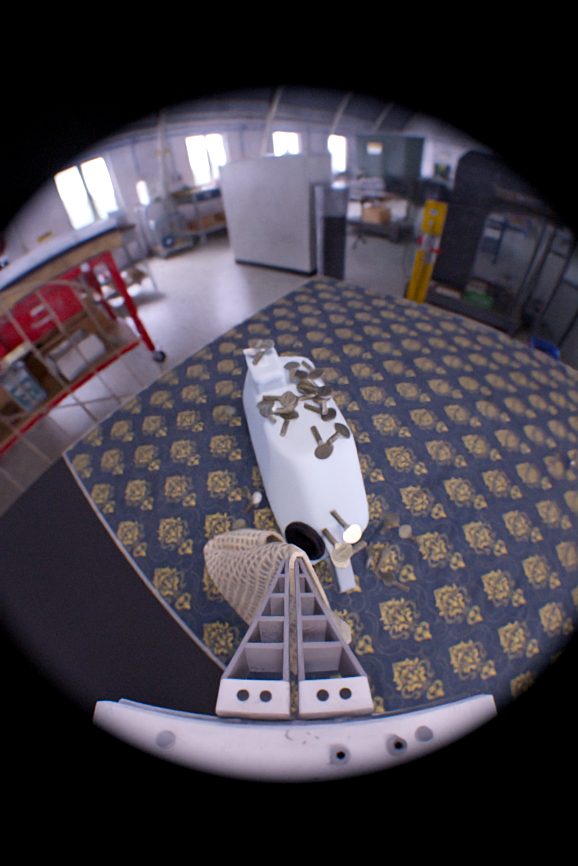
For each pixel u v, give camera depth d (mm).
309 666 95
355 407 453
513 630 227
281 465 238
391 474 371
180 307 2455
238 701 68
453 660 222
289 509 251
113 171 2677
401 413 437
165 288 2843
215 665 243
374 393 470
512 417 414
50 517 360
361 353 543
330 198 1836
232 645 255
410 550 305
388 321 616
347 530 226
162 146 2673
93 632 259
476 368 496
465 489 345
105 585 298
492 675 201
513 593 253
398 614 262
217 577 254
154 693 220
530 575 261
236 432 438
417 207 1832
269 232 2484
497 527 306
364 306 668
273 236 2495
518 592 252
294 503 244
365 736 51
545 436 383
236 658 85
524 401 434
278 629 106
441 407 439
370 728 54
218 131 3367
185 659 246
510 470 354
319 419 250
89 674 225
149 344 1723
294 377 272
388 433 414
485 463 366
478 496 336
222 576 245
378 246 3276
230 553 261
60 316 1170
